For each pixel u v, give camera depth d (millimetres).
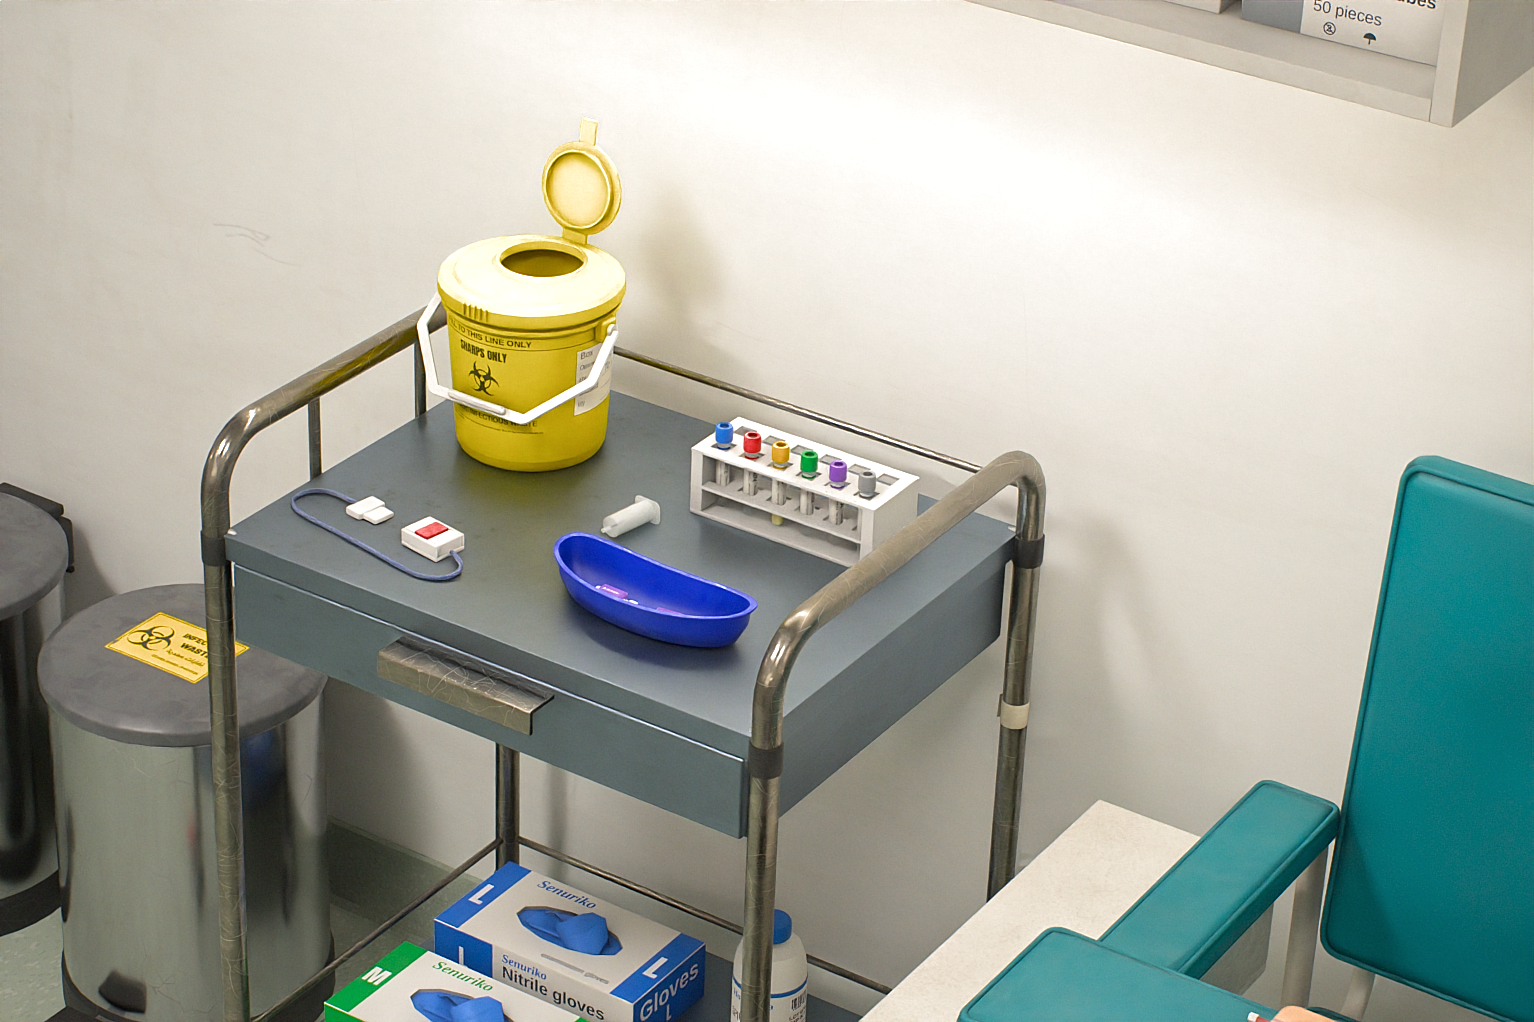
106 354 3953
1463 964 3071
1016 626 3302
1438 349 3041
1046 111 3162
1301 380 3127
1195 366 3181
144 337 3909
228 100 3700
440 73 3529
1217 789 3352
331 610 3172
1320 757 3274
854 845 3631
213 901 3752
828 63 3270
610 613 3081
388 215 3641
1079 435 3279
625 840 3808
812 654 3070
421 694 3152
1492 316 3001
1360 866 3101
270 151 3696
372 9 3544
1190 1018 2678
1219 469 3210
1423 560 2978
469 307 3246
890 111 3253
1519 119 2917
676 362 3509
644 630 3071
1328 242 3059
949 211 3261
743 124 3350
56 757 3747
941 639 3213
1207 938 2913
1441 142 2964
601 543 3148
